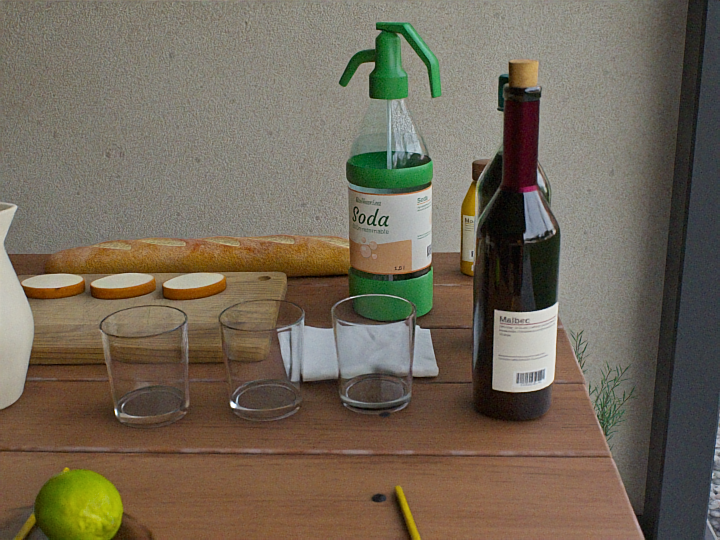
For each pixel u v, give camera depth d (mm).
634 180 1775
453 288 1196
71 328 1043
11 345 876
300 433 848
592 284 1846
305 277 1249
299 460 804
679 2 1667
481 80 1730
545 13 1686
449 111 1752
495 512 724
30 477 786
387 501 741
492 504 734
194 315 1072
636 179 1774
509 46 1708
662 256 1820
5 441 845
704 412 1758
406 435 841
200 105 1774
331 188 1813
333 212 1828
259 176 1813
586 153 1763
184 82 1762
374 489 758
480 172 1191
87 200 1848
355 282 1096
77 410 900
